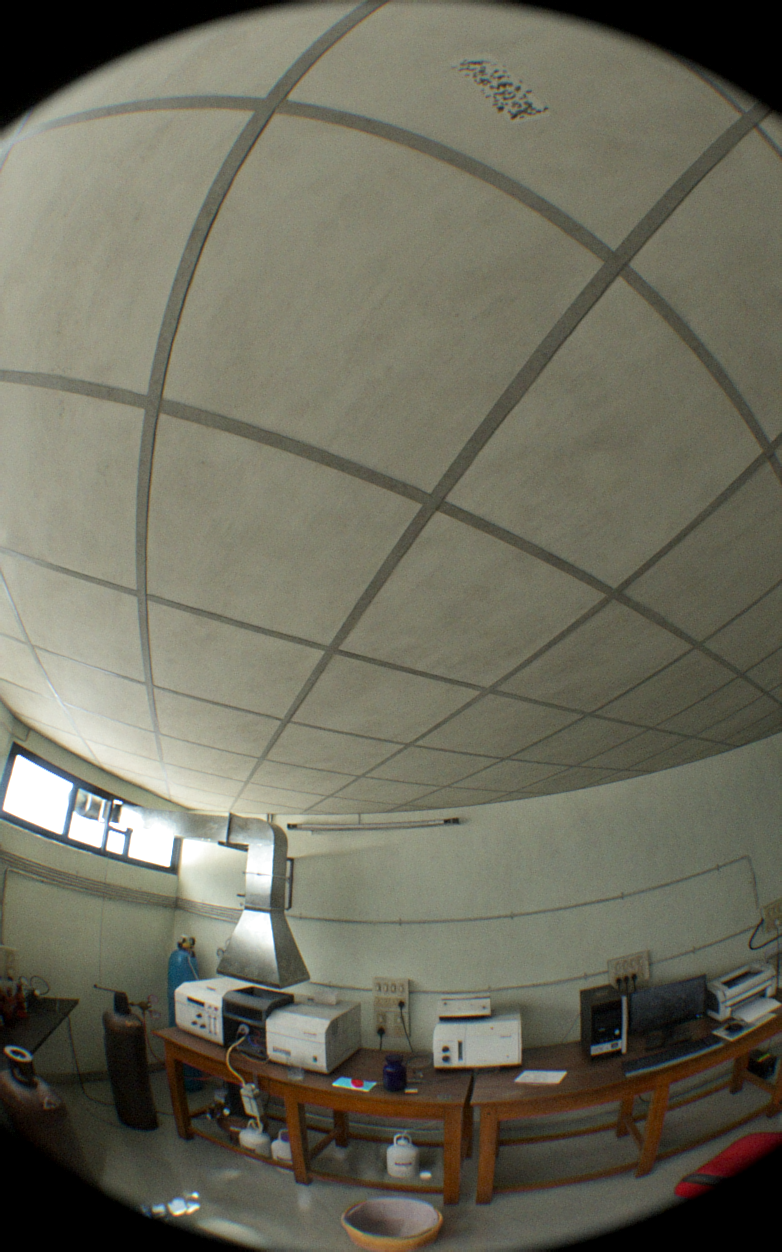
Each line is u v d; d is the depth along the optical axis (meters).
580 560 0.774
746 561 0.750
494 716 1.359
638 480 0.610
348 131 0.187
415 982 1.856
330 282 0.371
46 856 1.502
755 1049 0.675
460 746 1.584
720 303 0.318
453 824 2.452
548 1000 1.586
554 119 0.146
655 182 0.191
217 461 0.580
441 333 0.435
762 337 0.335
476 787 2.137
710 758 2.204
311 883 2.417
